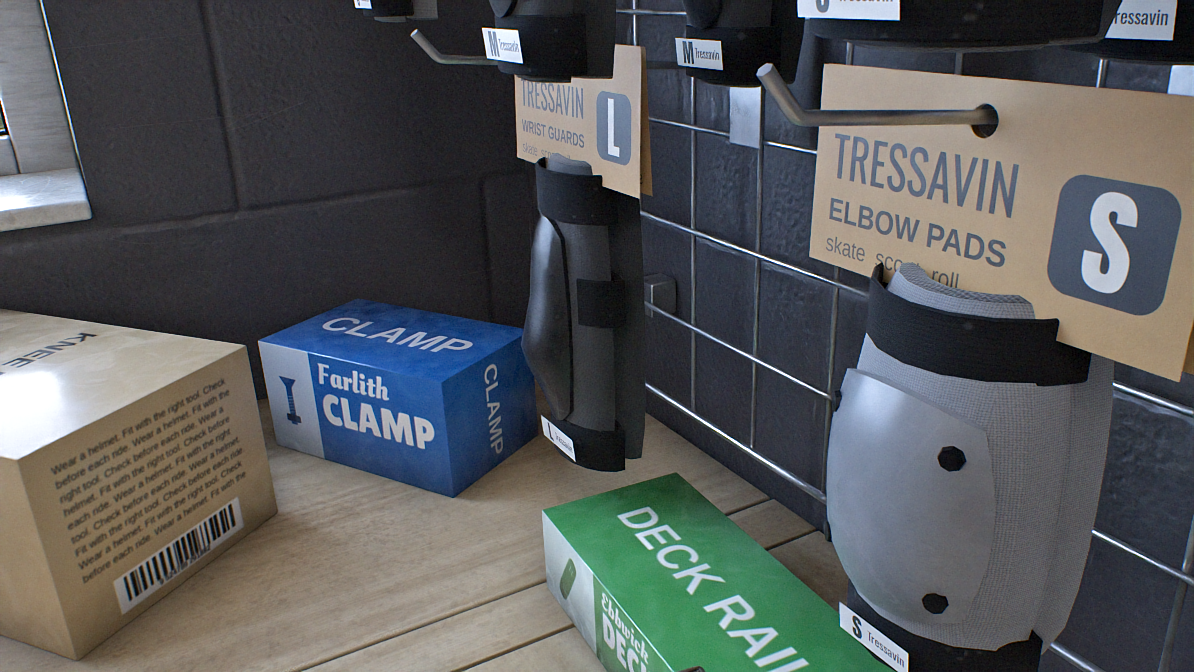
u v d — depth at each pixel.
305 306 0.922
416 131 0.923
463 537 0.683
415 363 0.733
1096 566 0.483
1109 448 0.462
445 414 0.708
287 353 0.779
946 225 0.317
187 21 0.797
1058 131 0.275
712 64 0.475
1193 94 0.357
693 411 0.743
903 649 0.346
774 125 0.629
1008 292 0.300
